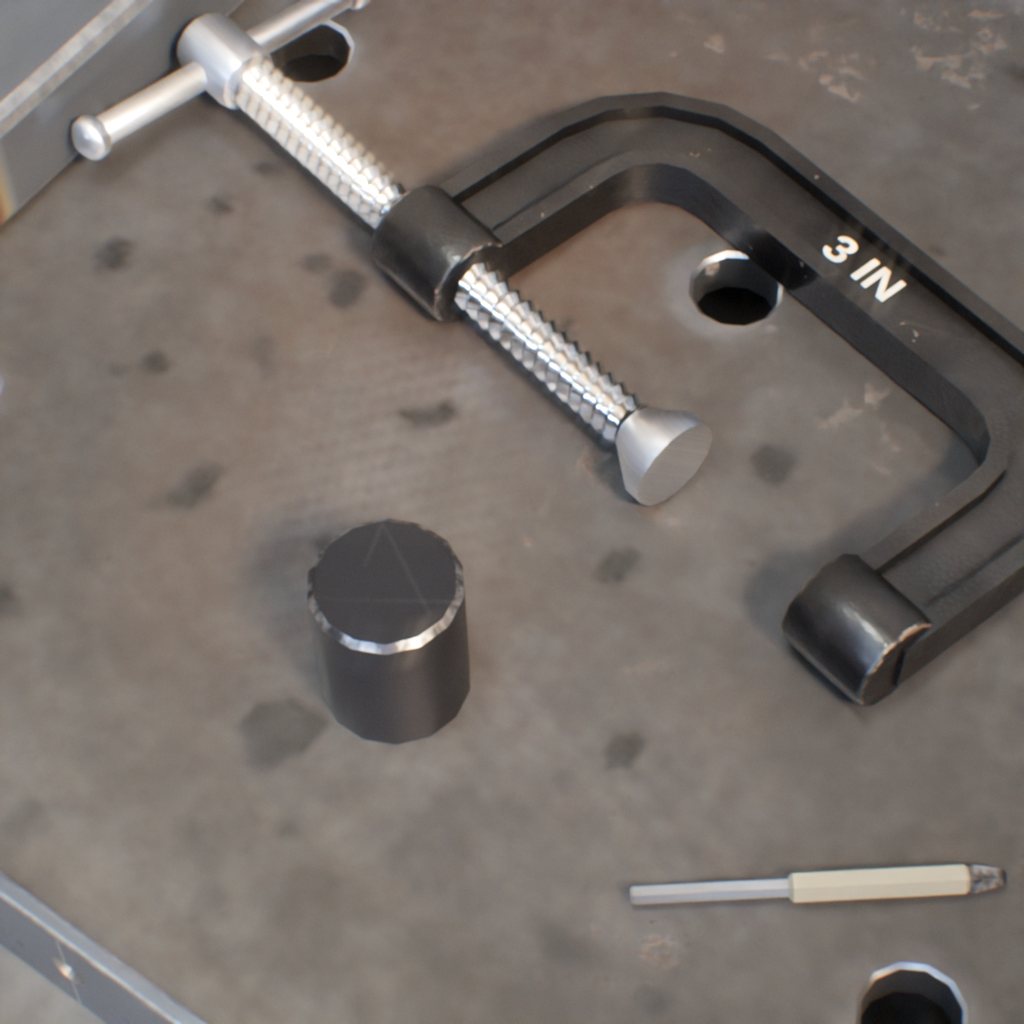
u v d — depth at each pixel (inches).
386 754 17.08
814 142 19.90
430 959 16.29
